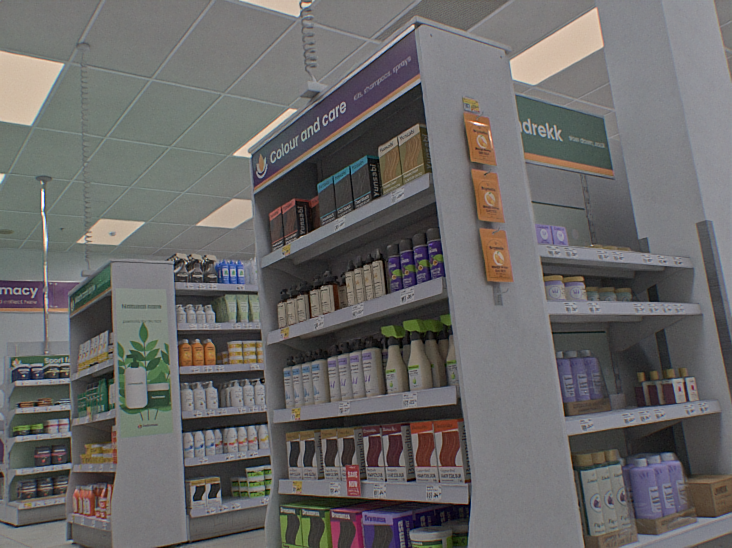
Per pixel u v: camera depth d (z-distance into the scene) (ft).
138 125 20.172
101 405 14.059
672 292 8.763
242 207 28.572
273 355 8.447
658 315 8.592
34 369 20.663
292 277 8.843
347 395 7.143
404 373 6.528
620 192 10.368
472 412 5.637
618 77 9.488
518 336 6.147
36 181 23.573
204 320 14.695
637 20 9.283
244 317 15.241
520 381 6.039
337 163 9.046
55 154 21.571
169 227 30.354
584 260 7.890
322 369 7.631
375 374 6.841
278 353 8.493
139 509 12.834
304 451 7.766
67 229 29.148
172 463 13.364
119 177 23.999
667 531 6.939
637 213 9.192
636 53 9.279
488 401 5.766
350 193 7.200
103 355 14.094
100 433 15.877
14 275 30.891
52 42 15.588
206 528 13.582
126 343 13.347
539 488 5.892
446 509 6.613
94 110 18.976
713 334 8.329
